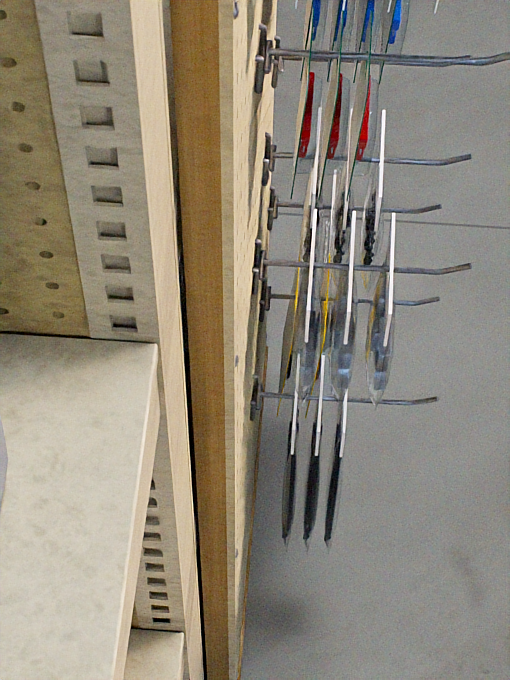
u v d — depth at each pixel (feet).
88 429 2.234
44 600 2.091
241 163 2.635
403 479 5.869
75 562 2.122
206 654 4.454
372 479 5.867
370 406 6.040
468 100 6.896
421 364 6.147
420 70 6.989
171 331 2.509
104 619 2.078
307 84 2.837
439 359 6.161
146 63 1.871
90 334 2.316
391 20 3.129
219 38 2.118
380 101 6.886
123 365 2.294
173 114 2.557
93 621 2.076
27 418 2.243
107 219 2.043
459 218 6.541
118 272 2.160
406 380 6.106
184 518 3.152
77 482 2.188
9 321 2.311
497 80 6.963
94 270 2.157
